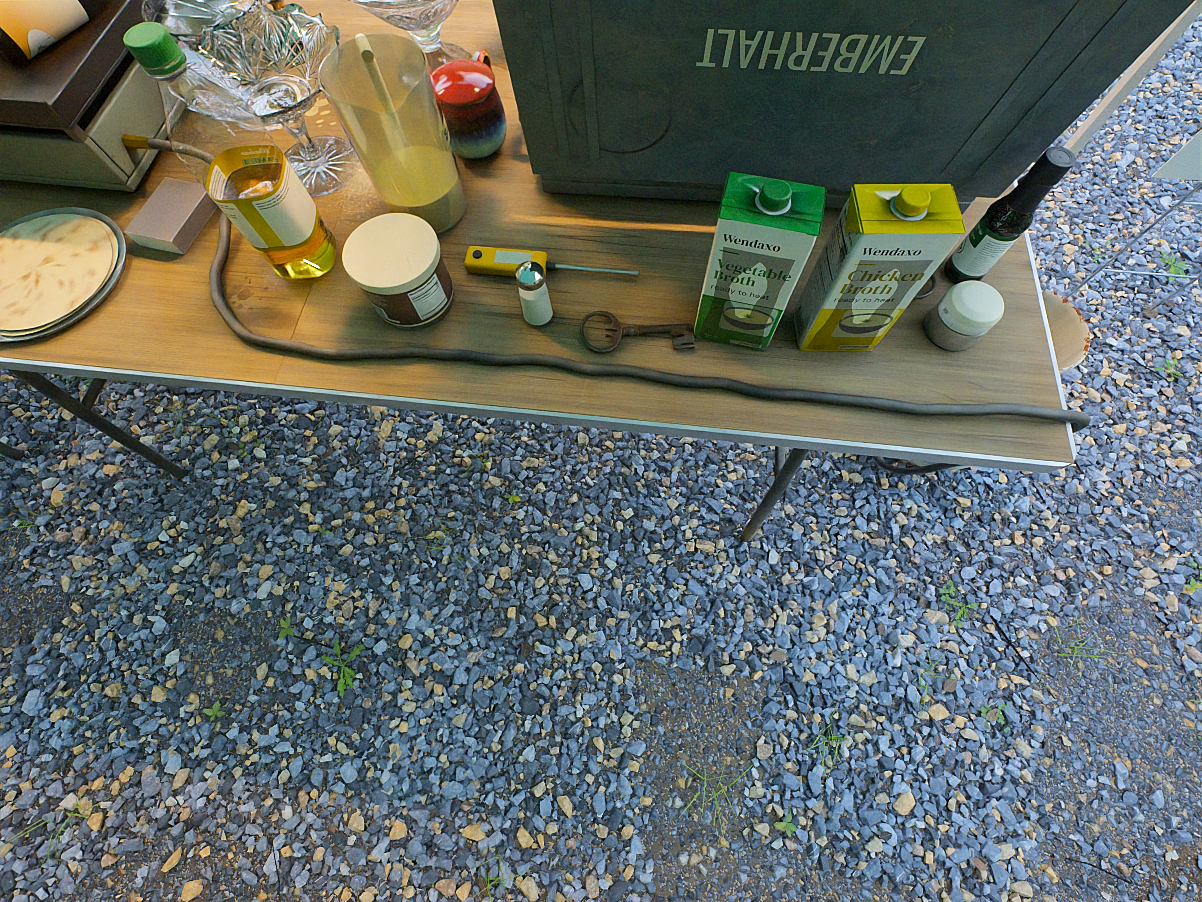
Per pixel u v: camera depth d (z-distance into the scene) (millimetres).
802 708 1182
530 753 1159
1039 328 671
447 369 665
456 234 745
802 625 1247
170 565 1333
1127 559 1290
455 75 706
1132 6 437
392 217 643
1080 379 1478
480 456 1425
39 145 700
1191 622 1240
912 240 495
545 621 1267
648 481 1392
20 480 1416
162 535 1360
